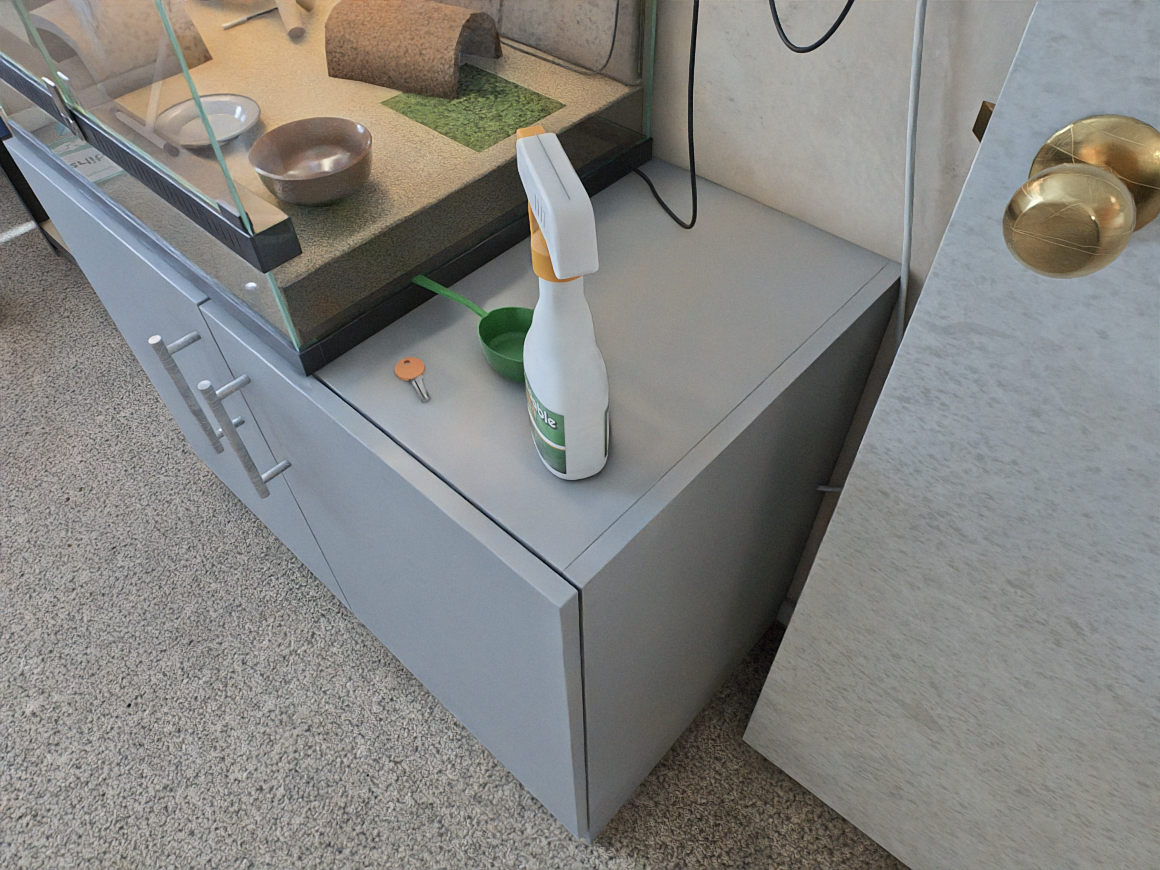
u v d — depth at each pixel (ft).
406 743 3.649
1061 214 1.124
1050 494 1.674
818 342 2.135
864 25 2.029
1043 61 1.207
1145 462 1.487
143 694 3.832
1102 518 1.623
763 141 2.450
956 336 1.598
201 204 1.855
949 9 1.869
